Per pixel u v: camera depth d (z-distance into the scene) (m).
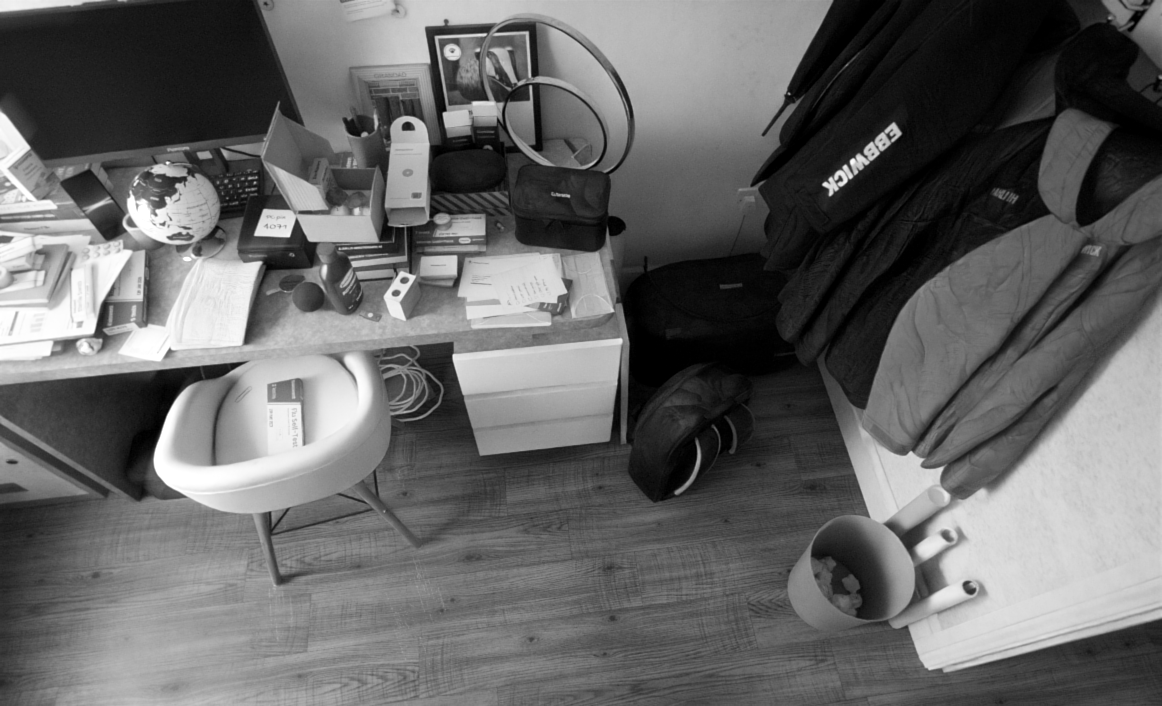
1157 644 1.933
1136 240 0.976
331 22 1.484
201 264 1.515
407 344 1.507
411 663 1.839
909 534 1.908
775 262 1.590
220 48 1.359
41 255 1.460
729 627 1.914
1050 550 1.379
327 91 1.626
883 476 2.006
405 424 2.195
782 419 2.253
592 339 1.651
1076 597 1.303
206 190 1.459
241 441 1.641
